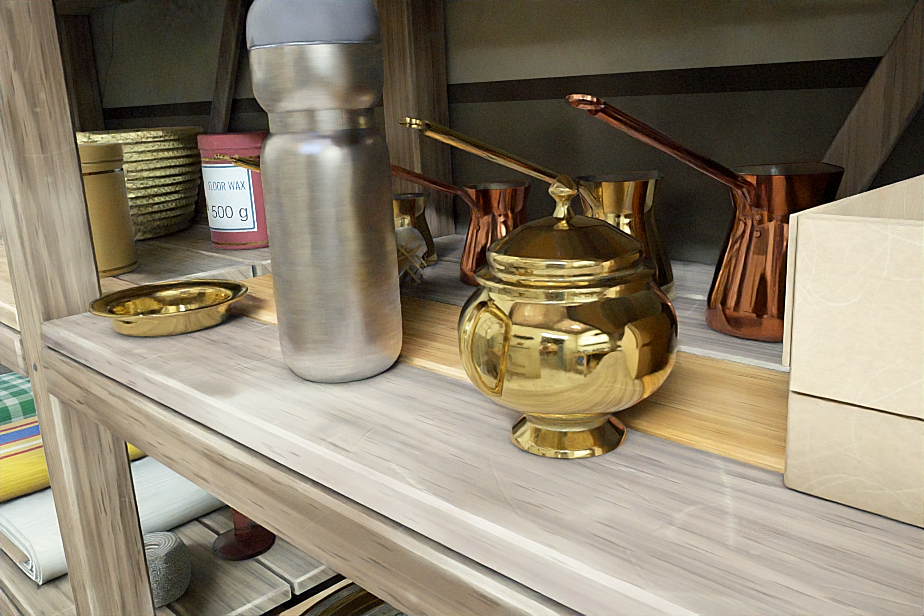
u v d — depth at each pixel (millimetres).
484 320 348
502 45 874
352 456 379
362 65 437
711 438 377
